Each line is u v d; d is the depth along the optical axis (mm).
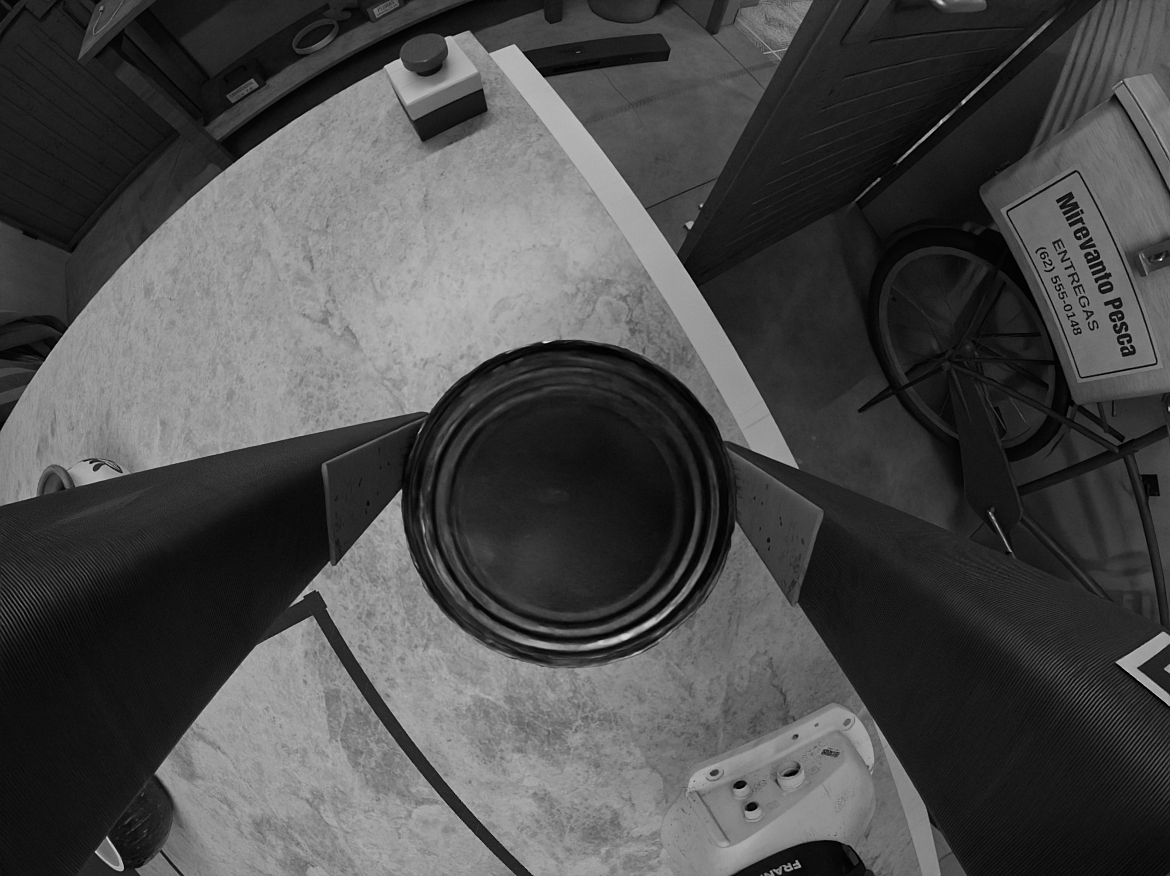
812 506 76
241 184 349
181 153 1250
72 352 332
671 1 1338
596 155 360
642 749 323
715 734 326
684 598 113
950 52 422
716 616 333
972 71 535
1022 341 910
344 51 1056
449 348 342
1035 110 524
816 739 313
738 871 217
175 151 1251
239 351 338
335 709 319
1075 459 839
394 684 323
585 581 114
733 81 1309
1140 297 294
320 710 318
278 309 341
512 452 114
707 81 1306
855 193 1167
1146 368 319
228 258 343
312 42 1060
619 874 312
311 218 347
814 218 1207
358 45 1058
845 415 1233
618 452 114
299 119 355
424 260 347
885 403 1240
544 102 363
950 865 719
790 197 858
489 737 321
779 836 231
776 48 1333
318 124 355
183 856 286
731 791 296
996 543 1220
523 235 350
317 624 324
